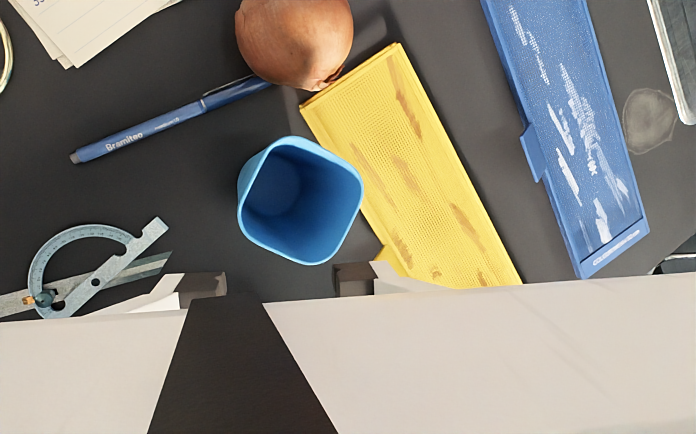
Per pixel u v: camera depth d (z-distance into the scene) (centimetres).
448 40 37.9
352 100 34.9
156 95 31.5
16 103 29.0
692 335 5.7
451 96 38.9
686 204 50.5
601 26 42.7
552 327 6.0
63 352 5.7
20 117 29.2
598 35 42.8
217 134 33.3
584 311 6.4
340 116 34.8
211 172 33.6
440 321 6.3
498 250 41.8
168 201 33.0
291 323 6.3
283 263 36.6
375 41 35.9
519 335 5.8
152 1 30.1
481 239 42.4
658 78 46.1
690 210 50.9
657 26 44.7
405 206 39.3
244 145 34.0
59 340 6.0
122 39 30.3
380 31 35.9
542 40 40.7
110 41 29.7
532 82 39.9
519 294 7.1
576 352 5.4
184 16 31.3
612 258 46.4
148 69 31.1
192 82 32.1
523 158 42.4
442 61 38.1
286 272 36.8
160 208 32.9
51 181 30.4
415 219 38.4
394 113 36.2
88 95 30.2
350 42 29.4
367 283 10.8
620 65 44.2
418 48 37.2
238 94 32.3
